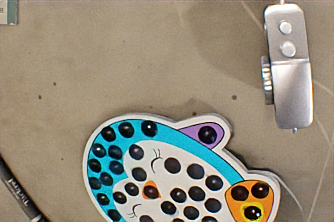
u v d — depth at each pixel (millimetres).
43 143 202
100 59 167
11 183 219
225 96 153
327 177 148
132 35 157
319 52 131
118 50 162
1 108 206
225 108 155
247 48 142
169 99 163
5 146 218
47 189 218
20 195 220
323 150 145
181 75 156
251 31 138
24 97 194
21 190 223
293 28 103
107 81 170
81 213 214
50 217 229
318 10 125
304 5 126
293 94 108
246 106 151
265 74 120
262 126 152
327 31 126
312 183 152
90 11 160
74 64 174
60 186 211
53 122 193
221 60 147
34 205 231
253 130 154
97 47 165
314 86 137
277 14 103
